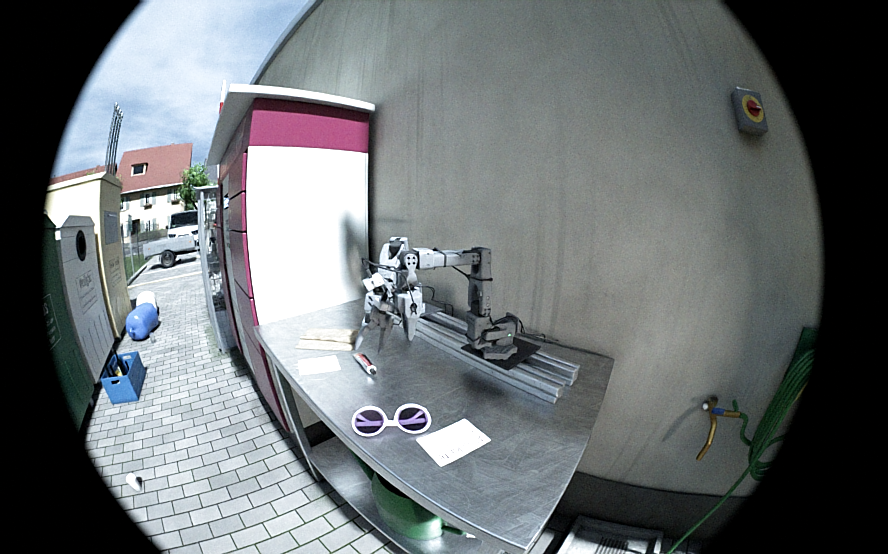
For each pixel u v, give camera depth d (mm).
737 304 372
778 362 231
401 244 779
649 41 391
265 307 923
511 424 449
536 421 448
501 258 873
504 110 771
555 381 514
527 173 767
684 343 500
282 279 971
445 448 397
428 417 461
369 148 1225
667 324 539
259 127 786
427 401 531
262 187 853
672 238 512
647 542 393
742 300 359
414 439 420
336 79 1368
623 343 635
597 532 578
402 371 644
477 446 399
